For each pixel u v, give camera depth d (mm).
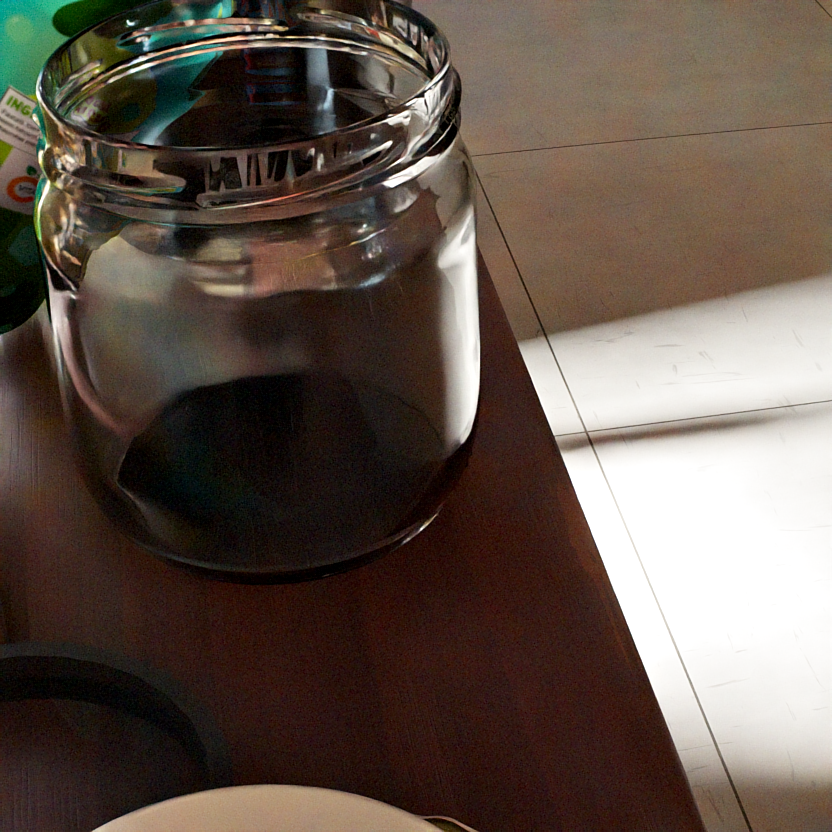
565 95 2436
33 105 392
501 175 2254
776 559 1638
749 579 1617
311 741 340
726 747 1450
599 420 1824
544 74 2493
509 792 327
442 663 356
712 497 1716
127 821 259
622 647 358
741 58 2523
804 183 2216
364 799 261
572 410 1840
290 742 340
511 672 353
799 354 1908
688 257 2078
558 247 2105
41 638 366
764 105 2398
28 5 378
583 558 381
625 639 360
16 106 392
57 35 381
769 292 2011
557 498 397
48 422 428
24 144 399
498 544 385
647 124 2358
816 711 1477
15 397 437
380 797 328
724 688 1505
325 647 361
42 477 410
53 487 407
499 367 440
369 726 343
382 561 382
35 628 368
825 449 1770
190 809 263
